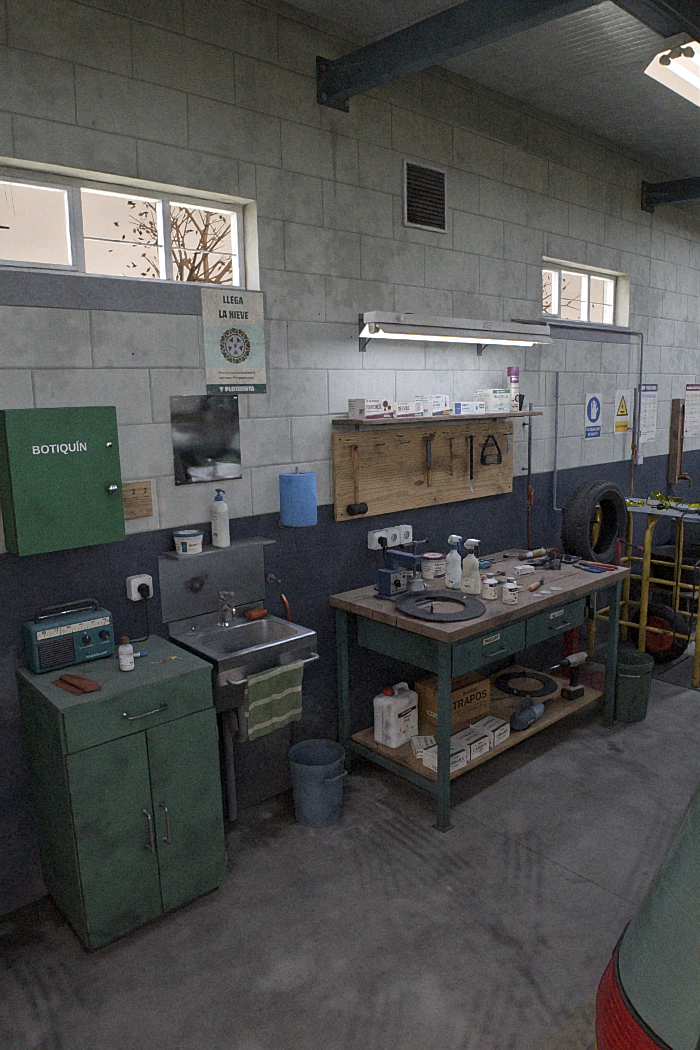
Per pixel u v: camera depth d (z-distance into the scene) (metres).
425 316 3.050
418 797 3.176
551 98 3.705
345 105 2.982
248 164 2.739
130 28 2.371
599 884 2.563
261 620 2.924
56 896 2.423
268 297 2.877
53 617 2.400
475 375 3.783
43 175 2.348
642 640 4.473
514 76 3.429
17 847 2.462
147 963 2.237
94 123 2.336
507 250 3.838
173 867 2.383
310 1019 2.020
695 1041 0.851
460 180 3.530
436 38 2.468
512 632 3.080
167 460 2.673
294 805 3.030
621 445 4.901
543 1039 1.929
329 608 3.299
